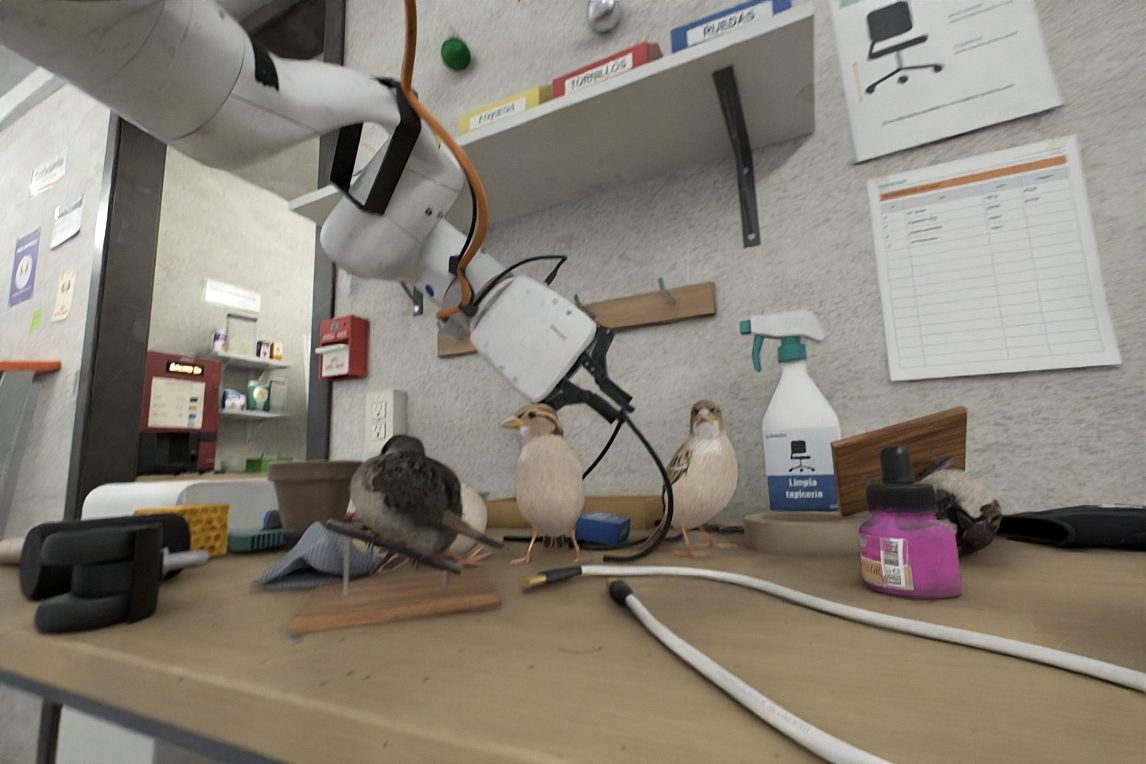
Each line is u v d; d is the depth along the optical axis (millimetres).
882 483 320
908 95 683
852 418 665
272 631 272
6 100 2137
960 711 161
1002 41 644
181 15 259
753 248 748
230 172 2767
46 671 271
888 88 695
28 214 1979
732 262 759
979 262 626
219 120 292
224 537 555
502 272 476
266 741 193
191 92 275
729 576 340
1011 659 199
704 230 784
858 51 718
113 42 243
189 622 294
